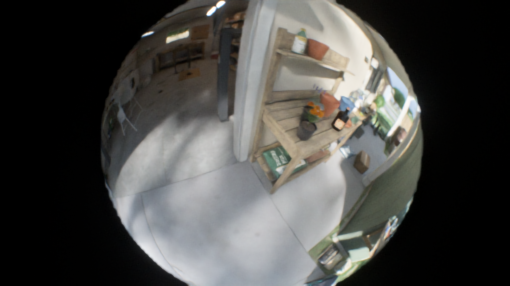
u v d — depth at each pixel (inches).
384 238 10.05
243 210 47.45
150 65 112.65
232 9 87.99
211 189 50.67
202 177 53.29
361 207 49.49
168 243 27.50
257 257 34.20
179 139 63.85
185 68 140.70
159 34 80.97
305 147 28.88
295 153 31.57
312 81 43.58
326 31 25.29
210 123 75.64
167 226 33.41
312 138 31.31
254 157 59.83
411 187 10.92
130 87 73.27
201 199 46.70
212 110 83.95
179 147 60.60
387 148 100.28
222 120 78.58
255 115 43.90
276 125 36.08
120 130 54.37
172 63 157.11
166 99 86.76
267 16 17.30
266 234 41.85
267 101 37.09
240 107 38.70
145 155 51.46
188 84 106.55
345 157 73.49
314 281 20.21
